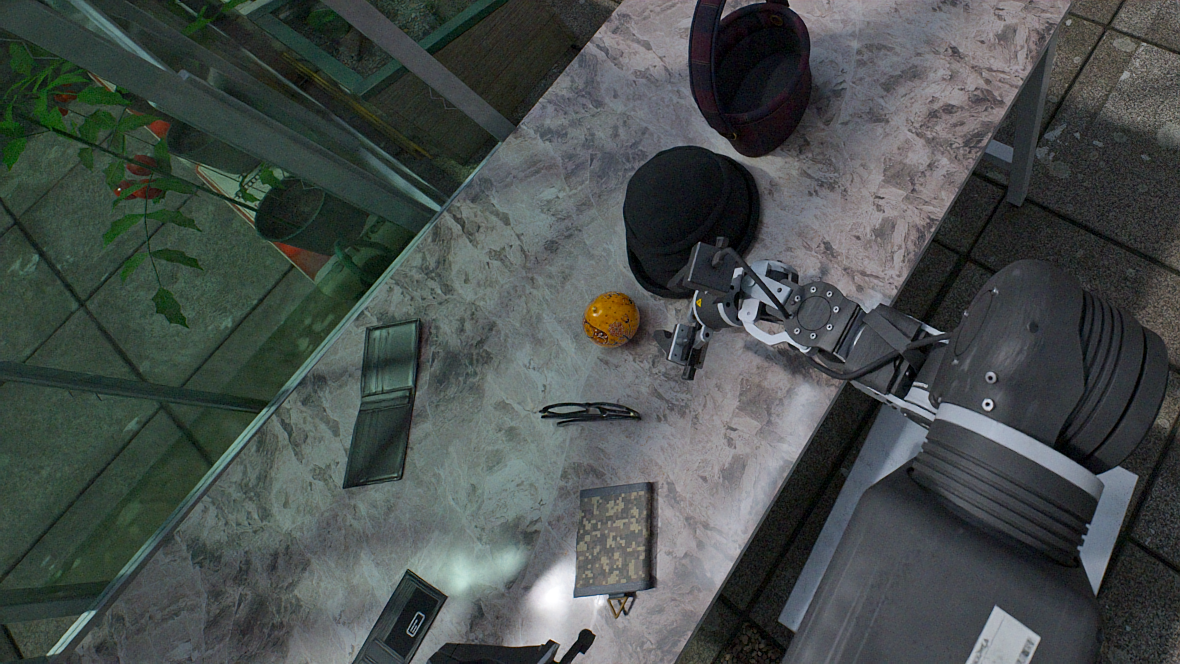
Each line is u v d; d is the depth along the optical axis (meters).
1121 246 1.597
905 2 1.077
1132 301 1.529
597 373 0.909
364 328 1.004
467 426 0.911
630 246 0.913
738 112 1.037
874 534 0.290
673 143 1.043
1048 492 0.309
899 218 0.924
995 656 0.264
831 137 0.997
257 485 0.930
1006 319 0.333
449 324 0.981
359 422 0.938
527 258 1.004
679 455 0.844
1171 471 1.377
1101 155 1.689
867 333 0.592
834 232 0.933
